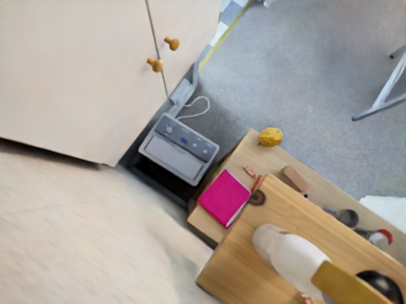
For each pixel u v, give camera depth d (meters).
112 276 0.241
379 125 1.816
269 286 0.377
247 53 1.836
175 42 0.517
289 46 1.863
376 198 1.602
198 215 0.776
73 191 0.405
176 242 0.543
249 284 0.376
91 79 0.389
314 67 1.850
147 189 1.117
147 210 0.664
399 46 1.915
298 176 0.777
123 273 0.261
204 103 1.764
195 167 1.201
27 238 0.209
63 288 0.182
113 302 0.205
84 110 0.426
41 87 0.309
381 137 1.804
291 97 1.807
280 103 1.796
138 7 0.381
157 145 1.205
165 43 0.544
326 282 0.191
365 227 0.800
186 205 1.516
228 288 0.374
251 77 1.811
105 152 0.631
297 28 1.887
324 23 1.906
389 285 0.379
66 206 0.328
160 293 0.274
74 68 0.340
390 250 0.795
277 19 1.888
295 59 1.851
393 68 1.886
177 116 1.740
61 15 0.270
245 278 0.377
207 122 1.746
